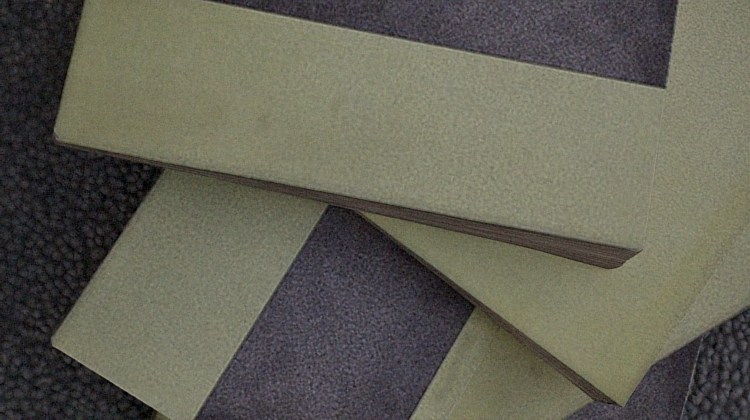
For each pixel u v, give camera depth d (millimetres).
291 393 392
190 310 395
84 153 458
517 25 384
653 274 389
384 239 404
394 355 397
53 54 459
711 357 459
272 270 400
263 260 400
